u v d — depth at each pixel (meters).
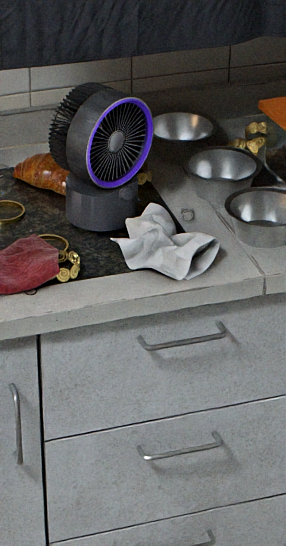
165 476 2.621
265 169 2.683
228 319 2.448
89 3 2.336
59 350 2.364
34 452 2.479
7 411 2.404
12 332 2.285
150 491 2.631
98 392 2.447
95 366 2.411
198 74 2.779
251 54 2.791
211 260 2.394
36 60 2.368
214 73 2.789
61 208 2.539
